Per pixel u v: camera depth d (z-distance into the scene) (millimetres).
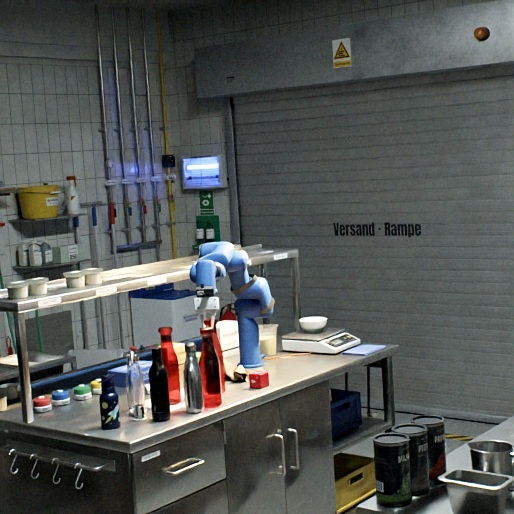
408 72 6256
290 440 4135
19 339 3729
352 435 4634
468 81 6345
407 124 6652
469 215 6450
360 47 6449
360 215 6966
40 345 6662
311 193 7210
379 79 6654
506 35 5830
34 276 6988
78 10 7194
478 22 5928
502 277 6359
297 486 4177
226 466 3817
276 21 7276
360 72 6471
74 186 7263
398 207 6769
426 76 6523
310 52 6693
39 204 6700
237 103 7531
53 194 6752
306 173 7210
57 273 7149
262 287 4383
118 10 7501
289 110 7237
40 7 6924
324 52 6624
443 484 2778
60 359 4810
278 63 6867
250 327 4474
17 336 3735
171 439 3576
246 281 4395
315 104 7090
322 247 7199
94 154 7411
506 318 6379
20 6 6790
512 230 6279
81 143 7311
